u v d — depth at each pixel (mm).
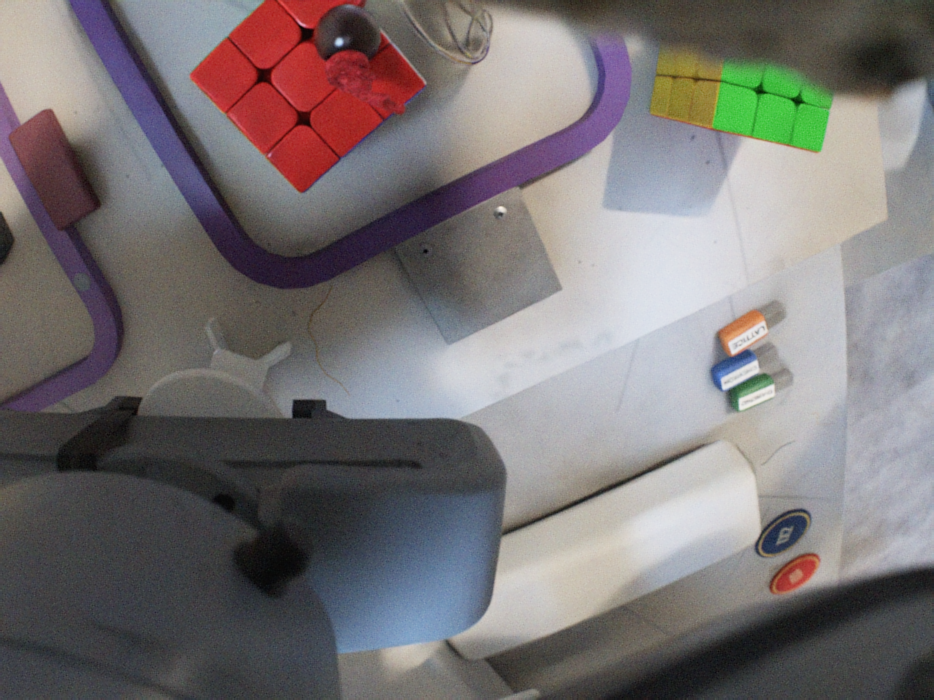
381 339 273
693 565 441
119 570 66
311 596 100
